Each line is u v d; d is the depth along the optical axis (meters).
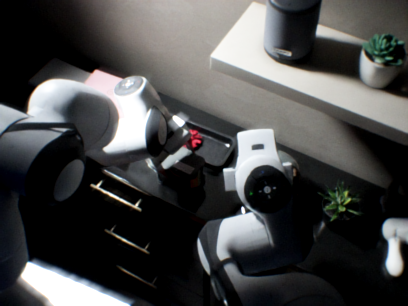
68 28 1.749
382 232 1.427
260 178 0.851
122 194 1.648
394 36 1.099
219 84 1.571
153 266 1.931
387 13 1.139
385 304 1.316
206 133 1.611
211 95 1.625
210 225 0.915
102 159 1.221
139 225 1.733
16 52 1.710
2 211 0.828
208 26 1.428
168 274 1.912
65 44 1.823
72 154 0.827
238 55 1.188
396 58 1.077
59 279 1.417
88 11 1.636
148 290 2.148
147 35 1.578
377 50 1.080
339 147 1.504
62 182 0.817
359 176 1.548
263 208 0.846
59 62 1.790
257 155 0.987
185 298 2.019
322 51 1.191
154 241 1.764
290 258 0.892
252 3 1.287
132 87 1.212
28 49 1.838
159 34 1.548
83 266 2.363
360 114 1.089
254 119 1.603
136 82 1.221
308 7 1.061
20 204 2.191
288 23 1.083
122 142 1.197
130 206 1.552
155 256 1.872
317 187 1.509
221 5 1.354
